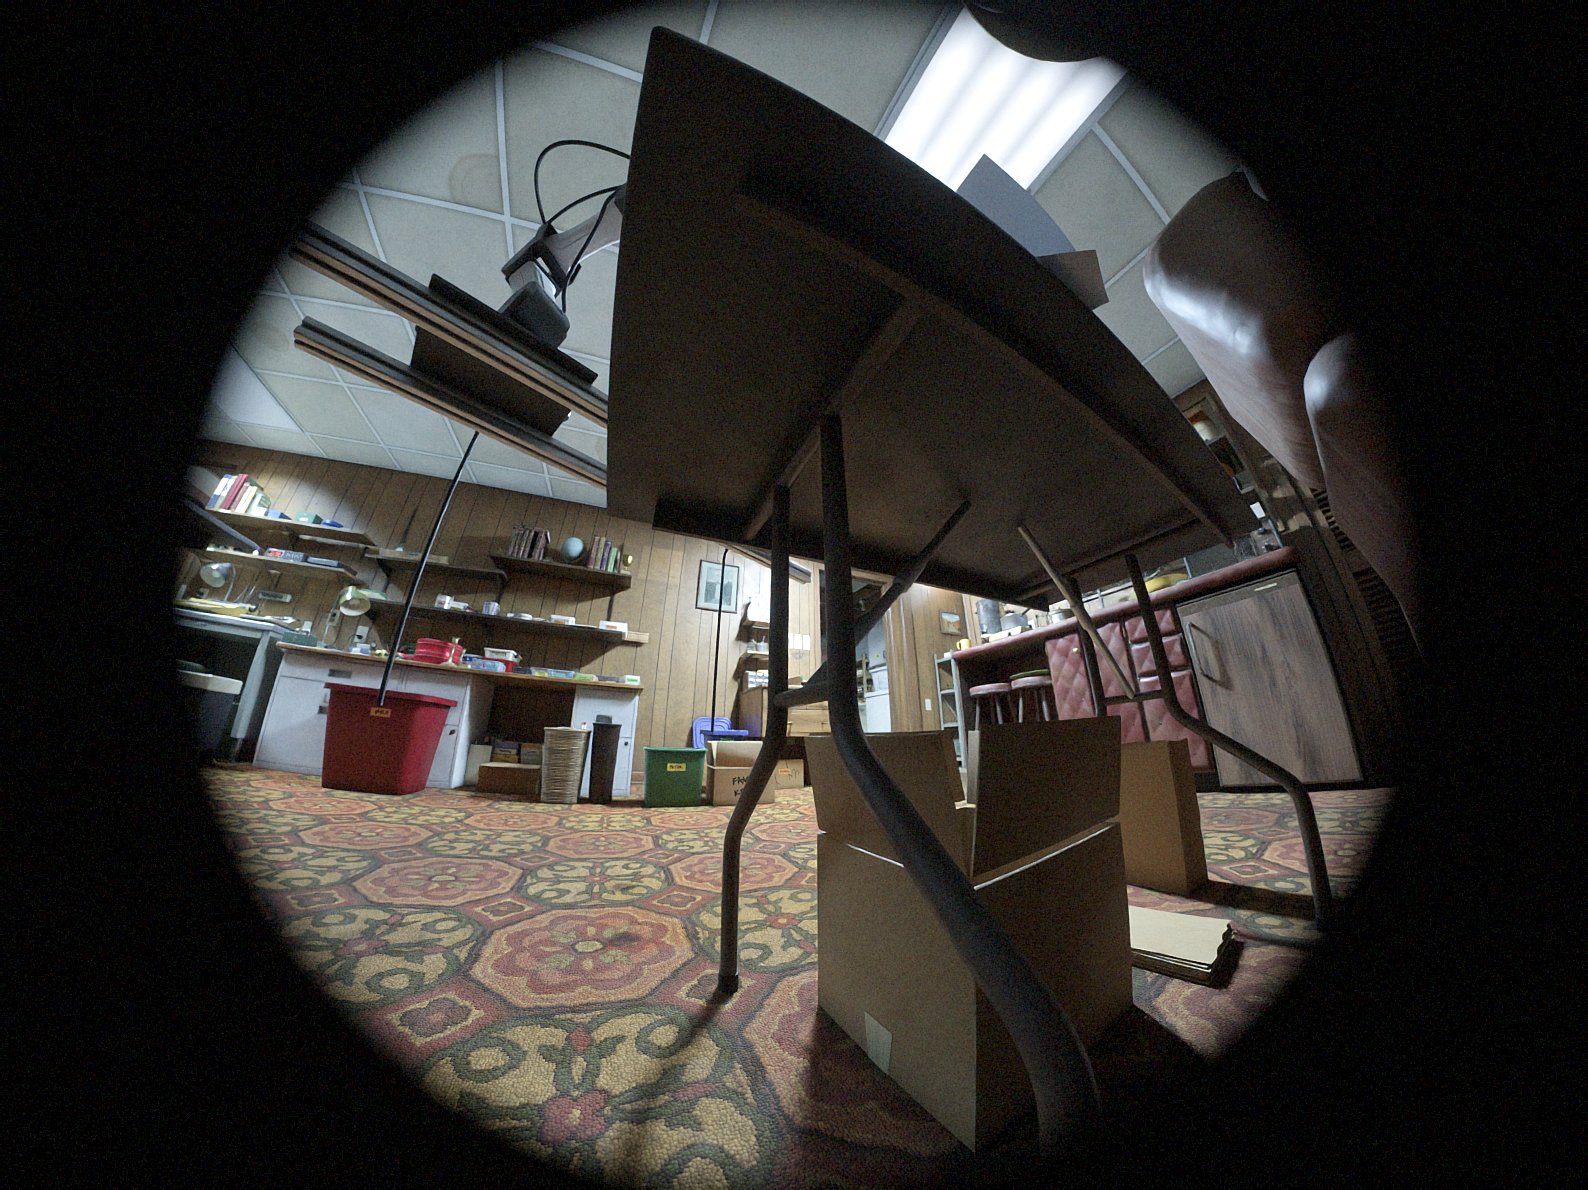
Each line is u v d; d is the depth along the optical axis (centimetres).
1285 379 29.7
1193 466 48.0
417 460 234.4
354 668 157.2
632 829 128.4
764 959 50.7
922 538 72.2
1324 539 122.4
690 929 59.3
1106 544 72.8
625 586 292.1
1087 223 114.3
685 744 277.9
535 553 253.4
